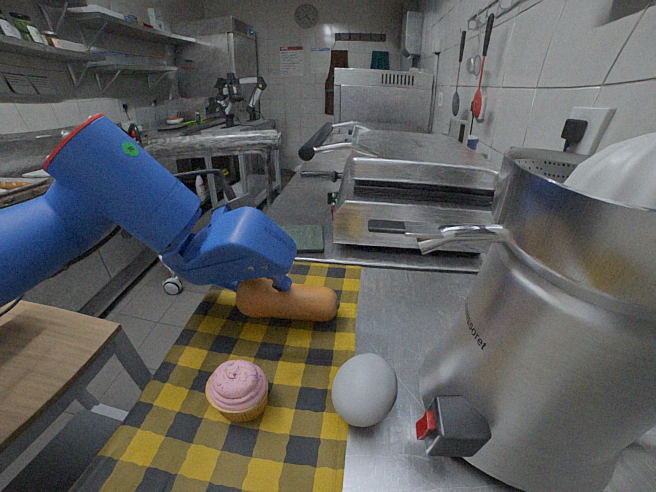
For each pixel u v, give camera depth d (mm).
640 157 121
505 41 701
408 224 179
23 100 1416
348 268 493
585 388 135
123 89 2114
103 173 221
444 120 1389
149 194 250
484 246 495
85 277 1289
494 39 767
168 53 2562
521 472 177
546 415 154
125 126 2017
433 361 268
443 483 202
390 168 472
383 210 488
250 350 339
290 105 3605
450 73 1245
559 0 499
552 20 515
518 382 162
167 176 270
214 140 1454
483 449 190
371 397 230
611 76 385
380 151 516
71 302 1203
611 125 381
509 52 684
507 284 168
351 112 1659
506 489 196
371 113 1645
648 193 117
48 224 231
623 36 373
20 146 1250
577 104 449
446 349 246
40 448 880
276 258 282
